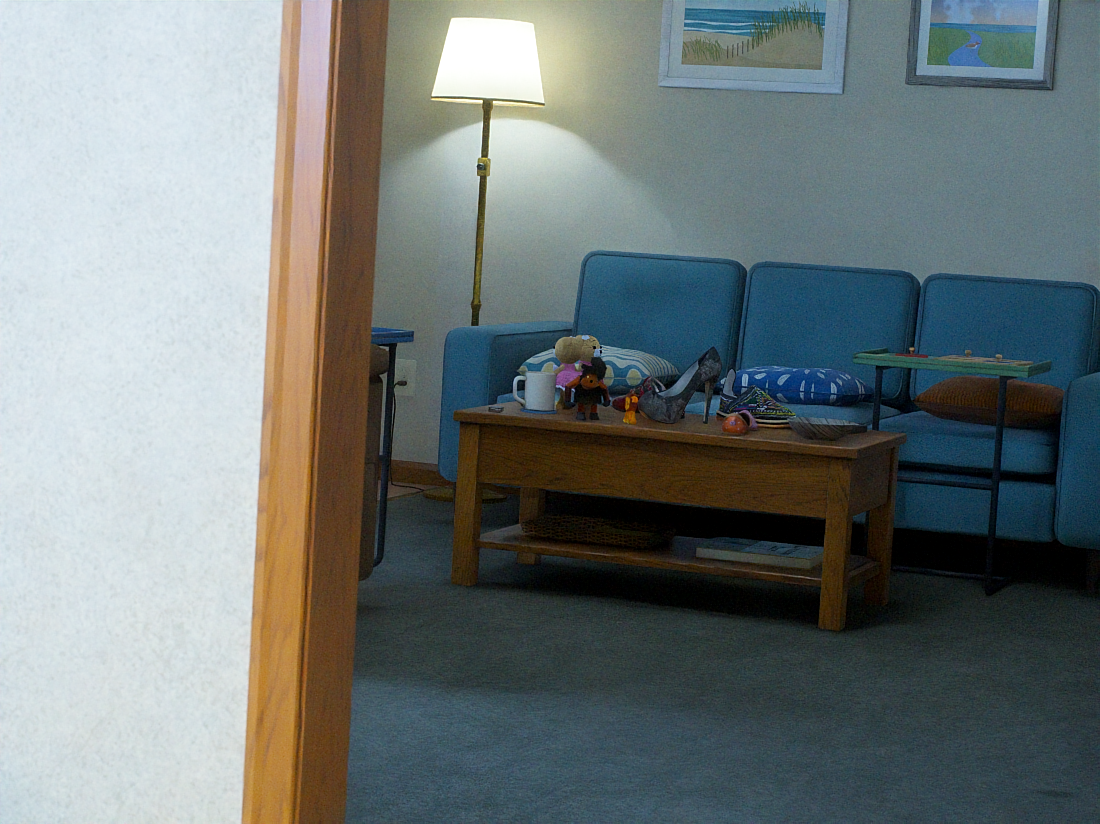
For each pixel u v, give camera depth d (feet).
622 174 26.987
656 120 26.813
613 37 26.927
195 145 8.810
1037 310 24.546
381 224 28.037
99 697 9.089
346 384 8.883
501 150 27.469
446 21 27.605
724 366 25.662
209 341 8.838
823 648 19.053
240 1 8.712
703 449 20.216
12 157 9.078
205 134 8.793
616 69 26.938
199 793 8.966
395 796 13.618
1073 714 17.069
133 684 9.035
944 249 25.793
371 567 19.524
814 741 15.687
